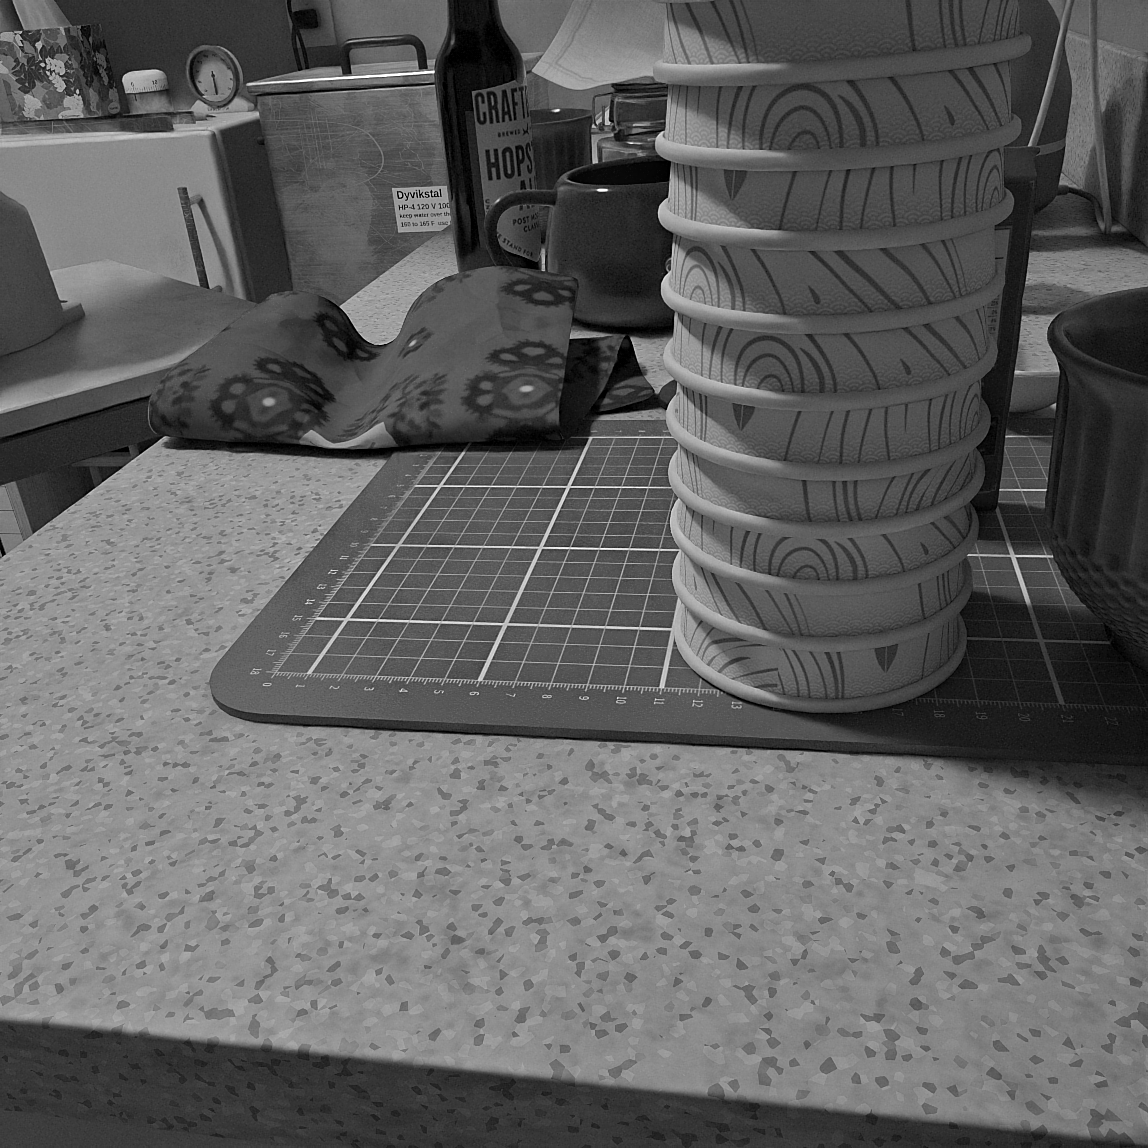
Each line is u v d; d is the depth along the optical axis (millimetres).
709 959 220
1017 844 242
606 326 609
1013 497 385
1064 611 318
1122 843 240
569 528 388
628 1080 197
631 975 218
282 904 242
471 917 234
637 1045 204
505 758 281
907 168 224
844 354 241
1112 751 262
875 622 273
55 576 391
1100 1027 200
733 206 236
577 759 279
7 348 751
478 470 440
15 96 1622
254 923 237
